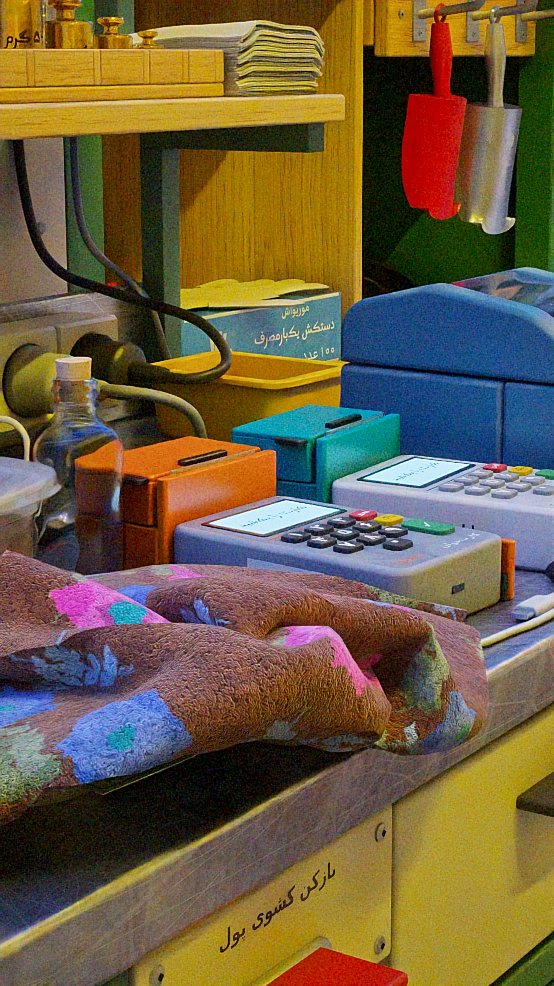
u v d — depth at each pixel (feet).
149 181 3.917
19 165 3.885
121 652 1.822
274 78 3.569
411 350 3.228
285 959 2.033
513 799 2.469
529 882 2.543
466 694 2.159
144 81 3.270
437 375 3.212
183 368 3.828
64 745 1.725
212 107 3.328
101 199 4.153
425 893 2.293
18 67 2.994
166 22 5.555
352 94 5.246
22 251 3.960
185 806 1.918
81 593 1.934
